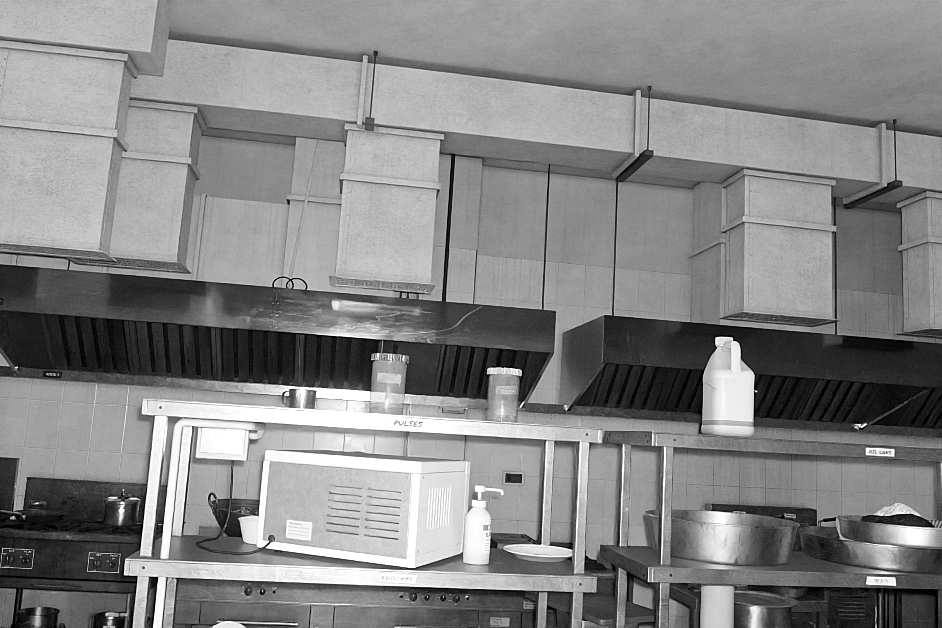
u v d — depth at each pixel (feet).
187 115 12.976
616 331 15.383
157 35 11.382
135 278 14.163
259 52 13.127
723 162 14.136
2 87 10.898
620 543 8.150
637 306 18.739
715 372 7.918
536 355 16.572
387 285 13.590
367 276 13.063
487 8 11.688
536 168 18.574
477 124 13.533
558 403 18.149
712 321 17.573
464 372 16.782
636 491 18.154
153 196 12.724
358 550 6.512
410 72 13.475
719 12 11.383
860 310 19.608
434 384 16.930
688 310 18.919
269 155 17.895
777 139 14.361
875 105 14.053
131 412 16.738
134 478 16.576
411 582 6.451
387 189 13.318
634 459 18.245
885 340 16.231
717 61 12.848
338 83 13.260
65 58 11.087
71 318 15.335
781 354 15.840
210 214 15.970
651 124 14.021
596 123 13.865
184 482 7.484
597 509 17.964
